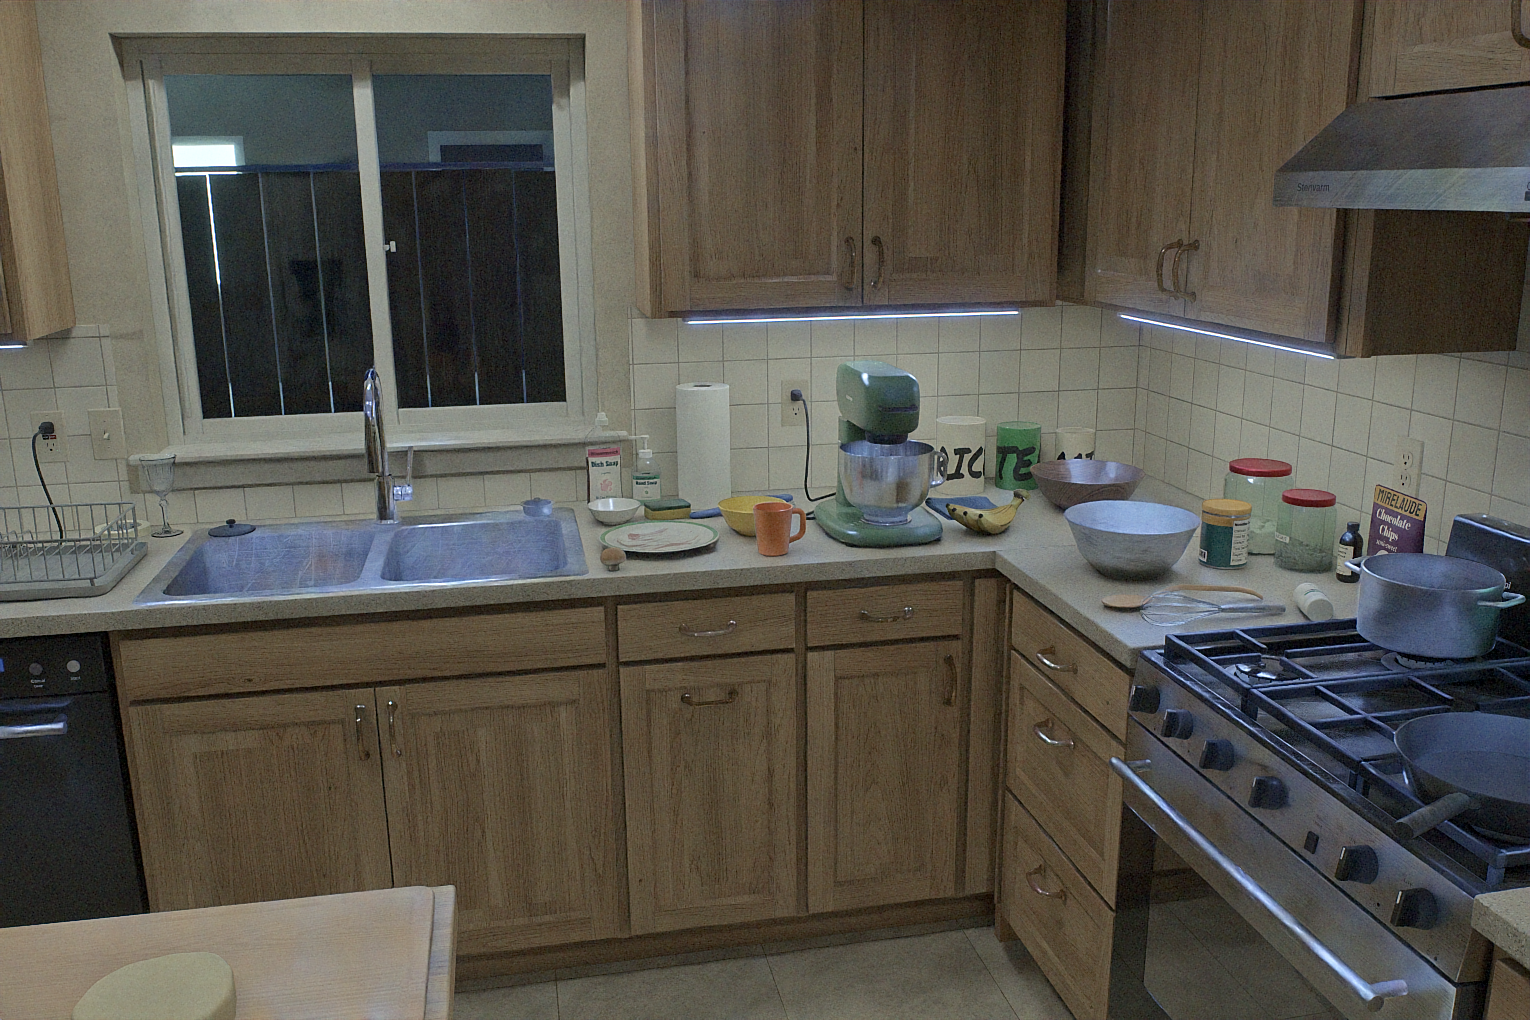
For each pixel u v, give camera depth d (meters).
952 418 3.105
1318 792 1.584
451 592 2.393
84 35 2.620
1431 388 2.223
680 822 2.618
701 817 2.625
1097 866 2.239
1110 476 2.997
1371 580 1.947
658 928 2.665
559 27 2.801
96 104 2.655
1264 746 1.700
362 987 1.157
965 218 2.748
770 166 2.640
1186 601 2.258
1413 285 1.963
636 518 2.885
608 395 3.015
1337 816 1.546
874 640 2.606
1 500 2.794
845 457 2.628
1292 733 1.750
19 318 2.442
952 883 2.781
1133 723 2.044
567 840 2.579
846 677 2.618
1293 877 1.629
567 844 2.581
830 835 2.693
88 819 2.383
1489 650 1.903
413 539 2.834
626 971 2.737
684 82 2.566
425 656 2.428
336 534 2.804
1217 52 2.253
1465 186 1.513
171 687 2.347
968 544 2.640
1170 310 2.471
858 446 2.751
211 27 2.664
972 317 3.139
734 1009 2.604
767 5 2.563
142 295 2.787
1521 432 2.026
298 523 2.863
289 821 2.453
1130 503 2.526
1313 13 1.980
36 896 2.397
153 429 2.831
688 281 2.662
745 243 2.668
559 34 2.825
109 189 2.698
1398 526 2.181
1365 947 1.491
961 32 2.652
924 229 2.736
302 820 2.458
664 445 3.062
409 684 2.439
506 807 2.535
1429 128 1.653
